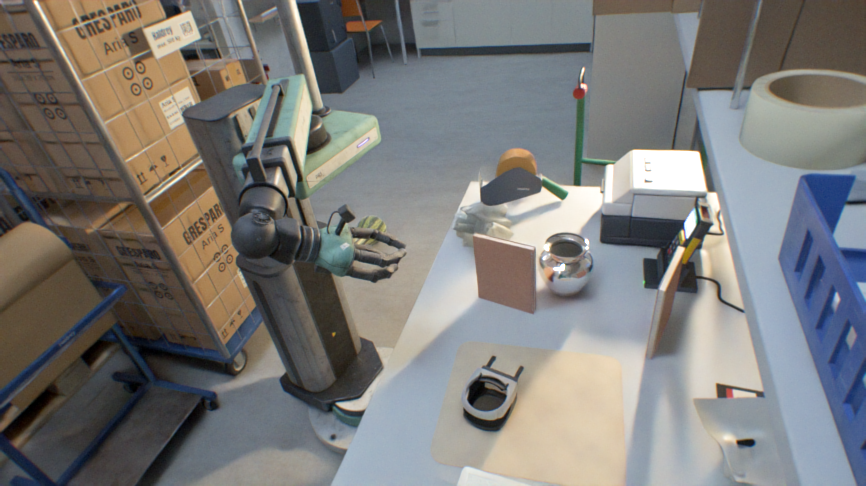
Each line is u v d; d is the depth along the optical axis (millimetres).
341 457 1857
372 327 2370
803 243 299
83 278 1639
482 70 5043
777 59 536
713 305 1099
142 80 1648
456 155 3654
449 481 856
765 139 441
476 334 1112
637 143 3152
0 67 1472
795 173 427
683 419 896
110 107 1550
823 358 263
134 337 2230
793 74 467
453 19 5258
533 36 5128
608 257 1265
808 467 235
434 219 3029
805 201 297
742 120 513
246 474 1848
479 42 5318
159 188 1703
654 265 1199
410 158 3701
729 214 396
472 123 4063
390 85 5007
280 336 1762
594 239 1329
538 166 3389
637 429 891
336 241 836
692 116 3005
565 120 3906
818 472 233
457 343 1098
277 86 1156
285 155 951
